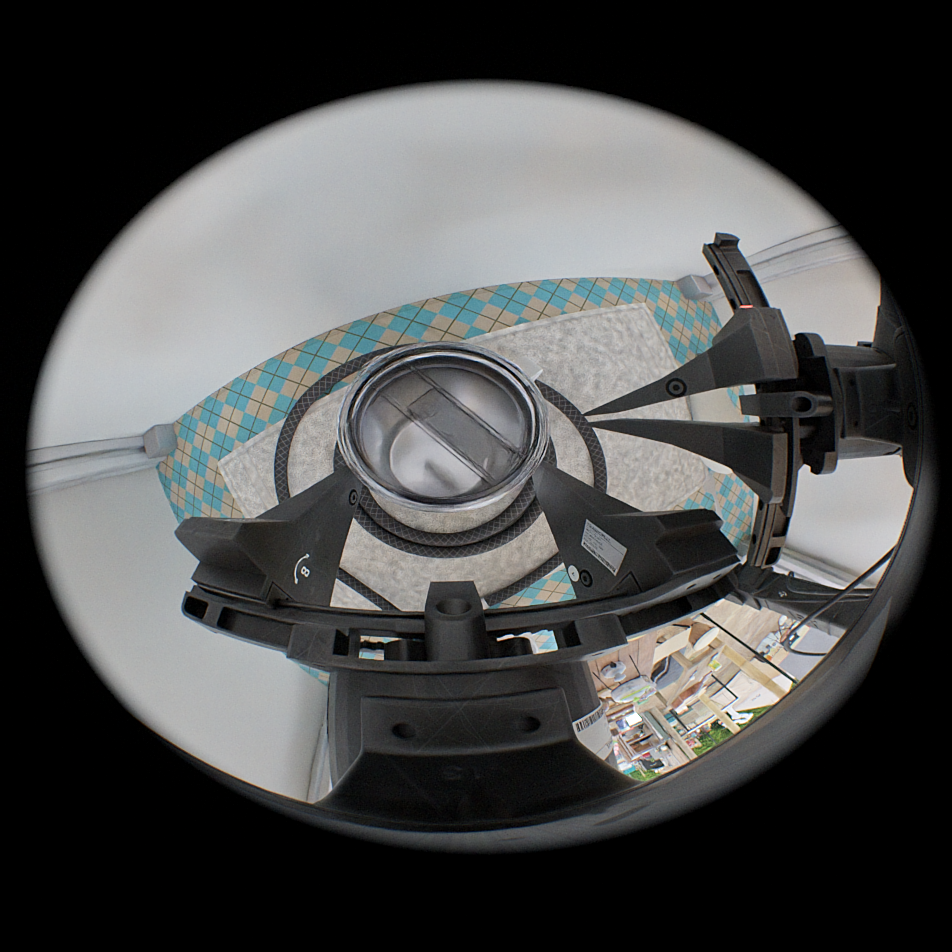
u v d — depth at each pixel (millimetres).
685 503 317
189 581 189
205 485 217
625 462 283
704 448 79
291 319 162
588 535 86
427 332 233
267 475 228
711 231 105
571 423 266
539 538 283
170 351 95
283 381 218
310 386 224
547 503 115
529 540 282
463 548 260
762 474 58
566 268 212
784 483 52
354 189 56
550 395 243
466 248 148
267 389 216
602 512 81
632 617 59
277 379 216
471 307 233
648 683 595
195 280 58
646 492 296
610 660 749
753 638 2440
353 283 152
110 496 105
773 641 2530
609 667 739
